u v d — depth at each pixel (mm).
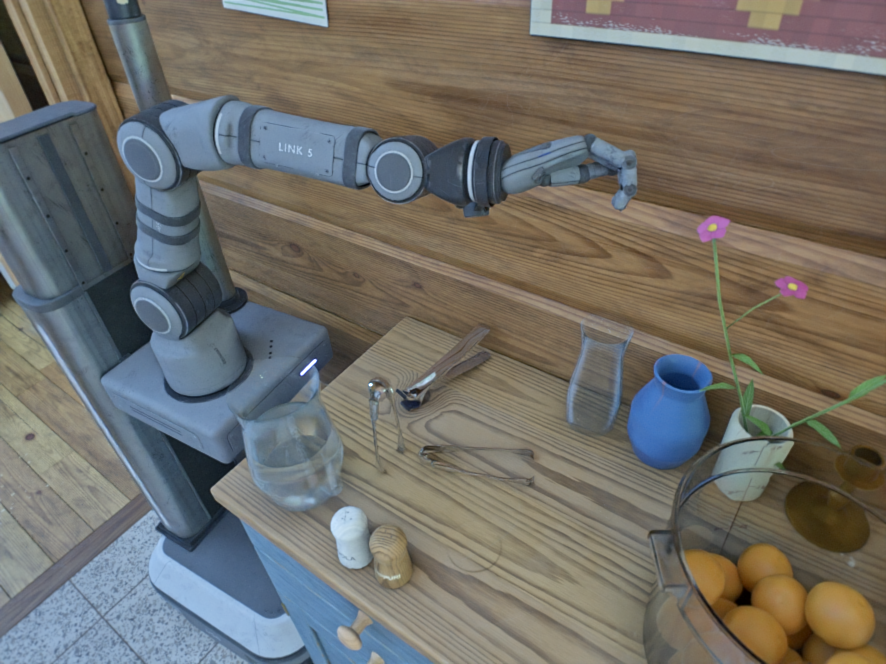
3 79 1089
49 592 1437
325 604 742
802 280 562
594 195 655
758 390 663
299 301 1192
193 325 823
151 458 1093
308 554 635
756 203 550
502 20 597
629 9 510
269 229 1094
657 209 620
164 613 1386
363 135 548
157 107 631
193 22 888
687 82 526
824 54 444
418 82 704
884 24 412
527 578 601
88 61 1082
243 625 1146
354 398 824
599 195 652
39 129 835
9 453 1815
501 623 565
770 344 621
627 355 751
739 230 579
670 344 710
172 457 1141
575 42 566
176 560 1237
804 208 526
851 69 439
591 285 720
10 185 747
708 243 599
